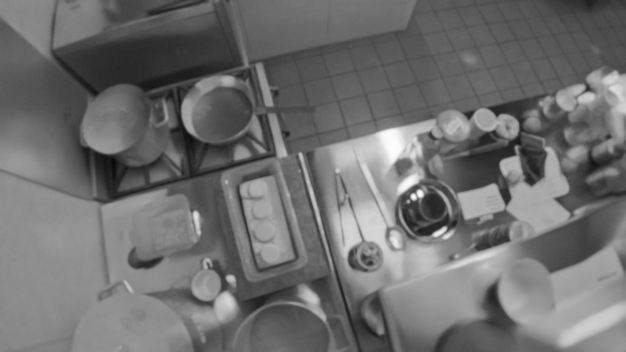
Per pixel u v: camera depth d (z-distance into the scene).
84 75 0.955
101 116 0.851
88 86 1.046
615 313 0.112
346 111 2.061
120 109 0.844
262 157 1.047
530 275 0.404
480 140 1.050
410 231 0.925
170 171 1.049
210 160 1.063
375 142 1.036
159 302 0.651
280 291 0.905
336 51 2.189
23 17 0.729
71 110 0.907
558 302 0.414
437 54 2.211
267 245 0.879
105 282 0.887
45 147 0.753
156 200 0.964
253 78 1.118
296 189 0.973
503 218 0.980
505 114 1.081
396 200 0.986
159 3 0.826
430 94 2.115
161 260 0.916
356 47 2.203
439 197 0.887
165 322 0.636
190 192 0.974
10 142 0.628
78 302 0.742
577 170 1.033
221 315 0.881
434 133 0.739
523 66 2.213
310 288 0.909
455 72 2.171
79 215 0.848
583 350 0.108
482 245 0.955
